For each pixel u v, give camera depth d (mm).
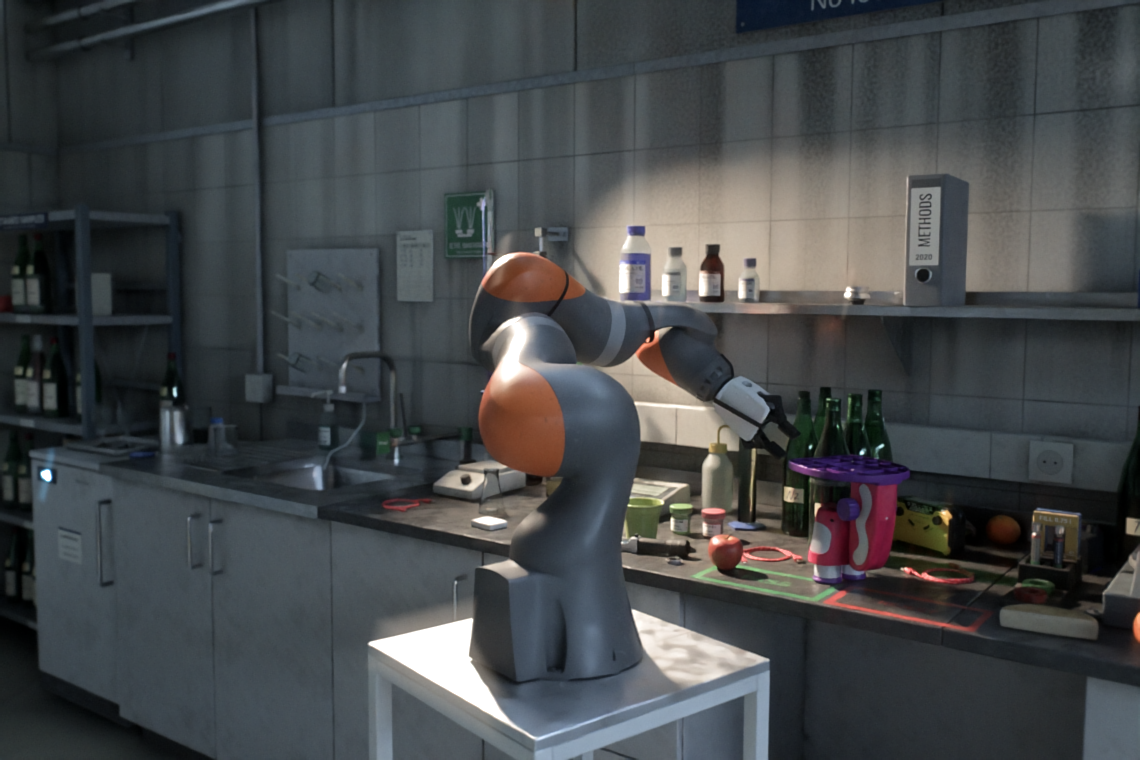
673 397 2681
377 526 2348
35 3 4325
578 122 2807
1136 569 1621
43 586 3465
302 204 3507
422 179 3167
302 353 3520
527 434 1451
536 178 2904
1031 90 2125
